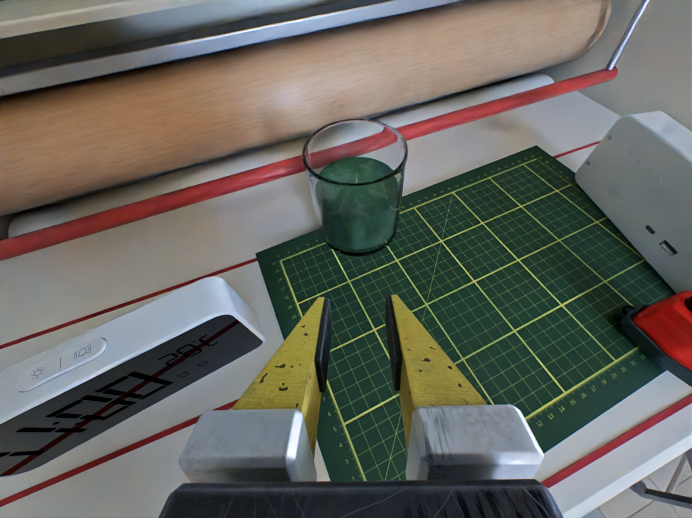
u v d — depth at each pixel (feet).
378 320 0.735
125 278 0.851
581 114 1.213
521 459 0.172
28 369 0.459
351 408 0.625
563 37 1.077
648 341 0.625
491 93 1.317
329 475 0.562
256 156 1.130
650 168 0.740
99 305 0.804
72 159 0.777
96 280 0.851
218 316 0.516
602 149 0.859
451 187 0.992
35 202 0.848
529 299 0.749
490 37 0.982
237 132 0.890
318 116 0.954
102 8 0.595
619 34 1.121
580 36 1.103
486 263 0.815
